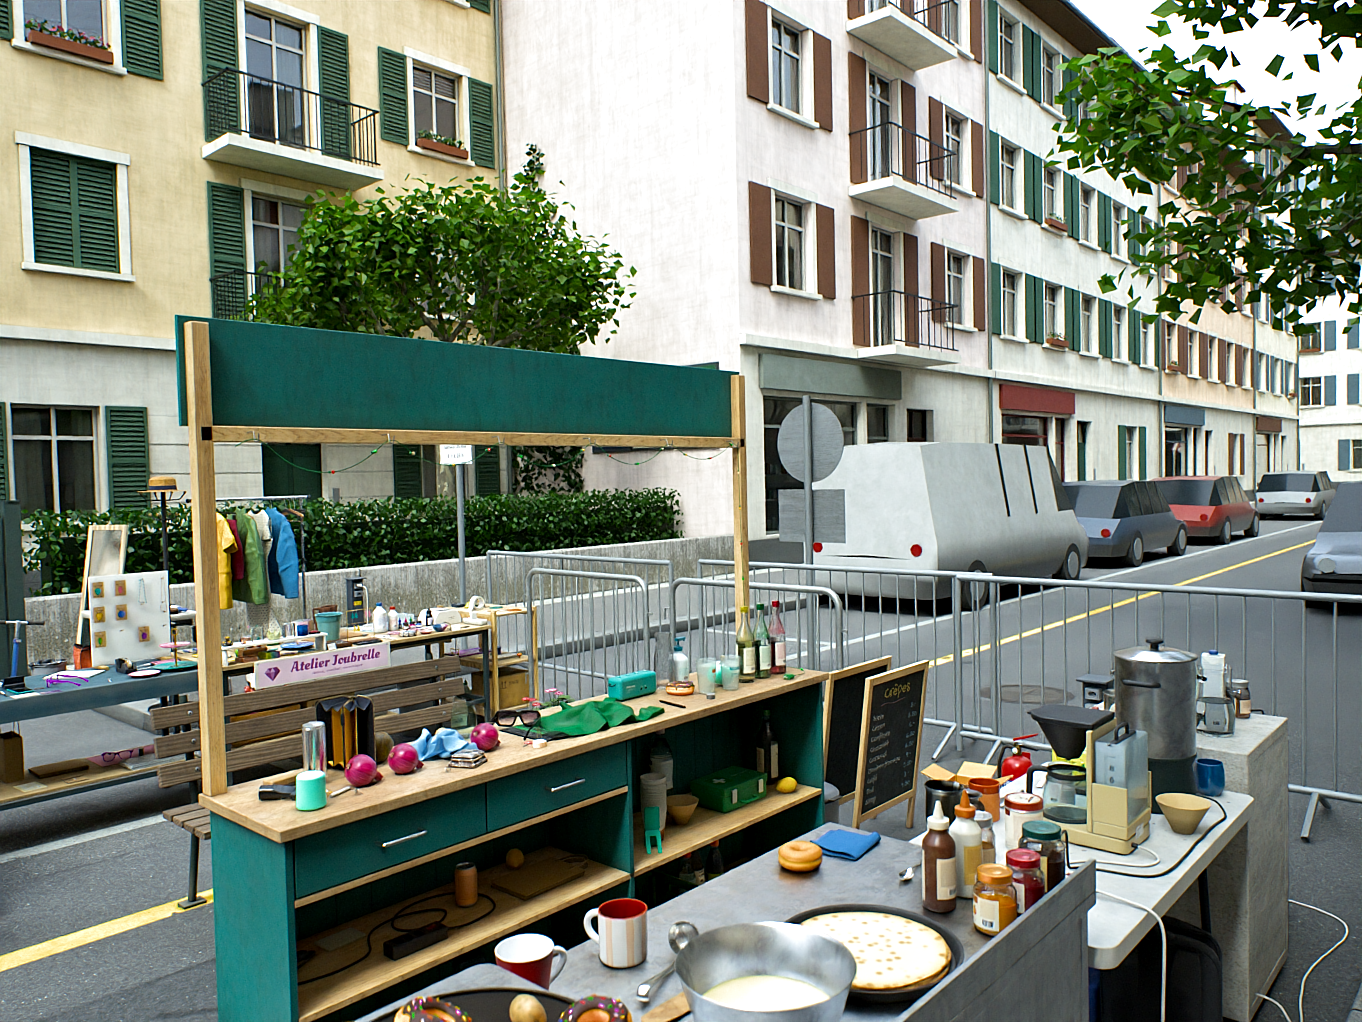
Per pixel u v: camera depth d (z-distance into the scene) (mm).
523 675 6962
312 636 5739
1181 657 2759
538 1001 1267
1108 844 2484
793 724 4011
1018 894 1824
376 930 2775
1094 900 1937
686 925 1734
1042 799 2522
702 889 1986
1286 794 3332
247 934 2441
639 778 3721
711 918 1855
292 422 2724
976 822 2004
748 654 3755
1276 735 3213
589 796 3002
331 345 2808
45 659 8052
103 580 5372
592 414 3556
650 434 3780
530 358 3343
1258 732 3166
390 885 2938
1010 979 1648
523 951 1582
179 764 3952
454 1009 1254
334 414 2816
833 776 4570
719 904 1915
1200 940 2698
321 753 2597
